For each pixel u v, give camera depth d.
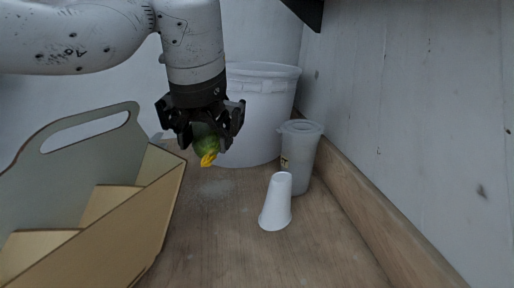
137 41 0.285
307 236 0.507
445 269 0.370
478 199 0.361
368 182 0.548
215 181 0.651
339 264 0.458
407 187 0.470
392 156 0.517
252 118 0.739
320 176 0.715
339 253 0.478
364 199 0.530
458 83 0.415
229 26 1.028
